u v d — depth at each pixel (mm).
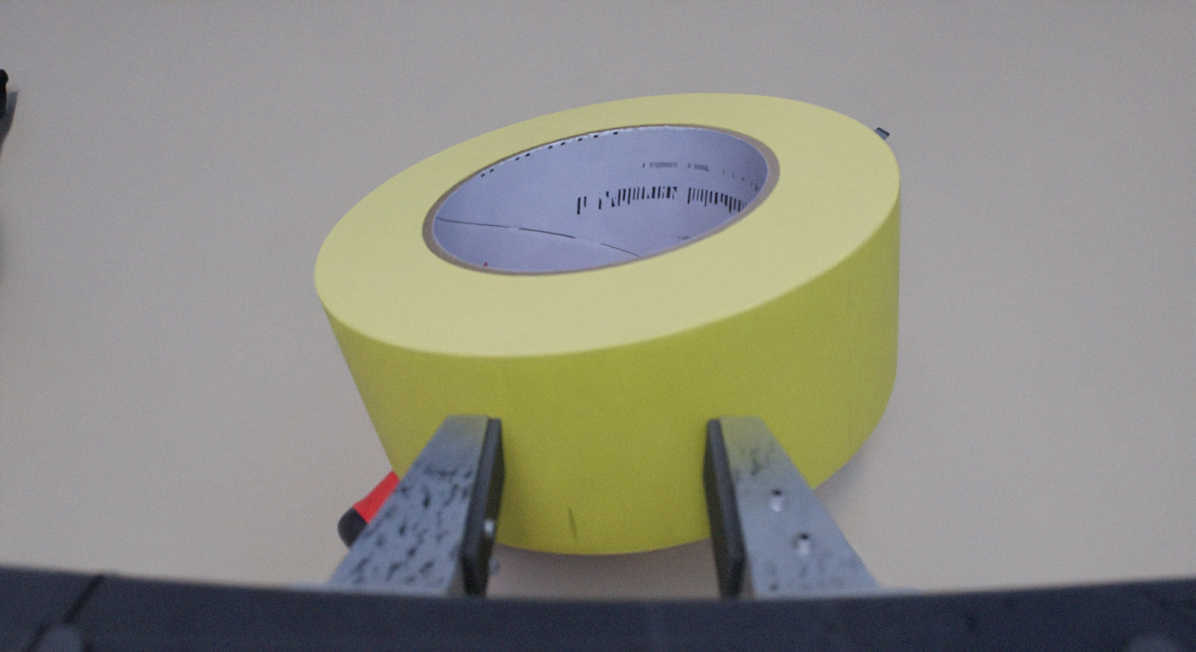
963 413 219
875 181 153
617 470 135
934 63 312
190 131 304
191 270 261
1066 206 264
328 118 304
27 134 311
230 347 242
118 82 328
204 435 224
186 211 278
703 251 141
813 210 147
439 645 61
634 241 227
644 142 210
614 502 140
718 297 127
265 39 339
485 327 133
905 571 194
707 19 332
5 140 310
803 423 141
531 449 135
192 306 252
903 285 246
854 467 212
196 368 238
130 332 247
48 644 57
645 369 124
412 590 90
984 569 193
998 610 62
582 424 130
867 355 148
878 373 155
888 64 312
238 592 65
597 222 224
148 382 236
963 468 210
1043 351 230
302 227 270
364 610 64
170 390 234
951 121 291
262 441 223
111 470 218
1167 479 203
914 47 318
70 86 329
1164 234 256
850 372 144
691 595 194
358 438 222
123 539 206
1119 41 322
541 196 215
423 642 61
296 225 271
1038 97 299
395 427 154
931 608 63
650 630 62
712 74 310
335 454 220
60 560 202
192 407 230
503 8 342
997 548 196
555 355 123
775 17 332
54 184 291
